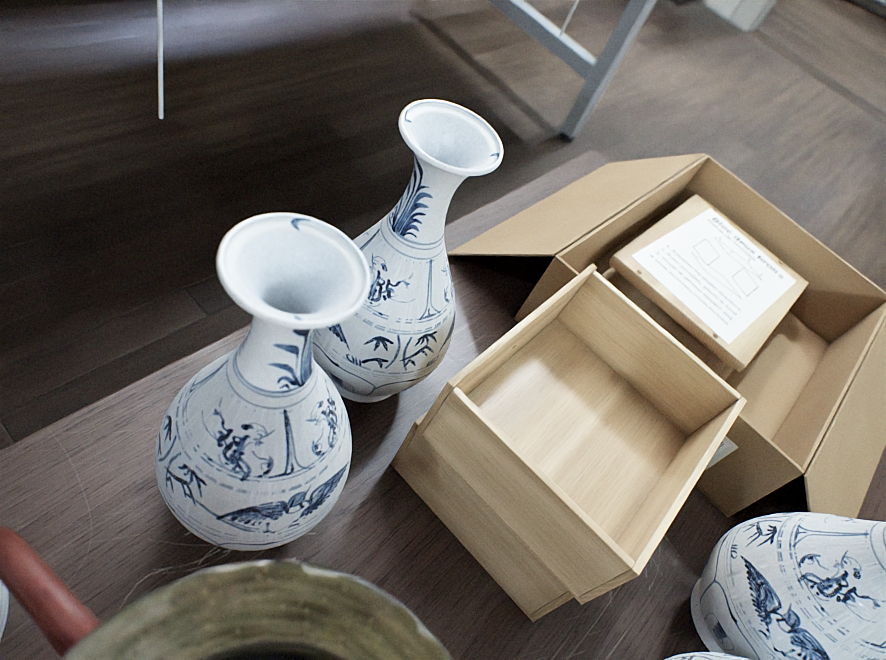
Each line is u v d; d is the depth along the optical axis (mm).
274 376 340
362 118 1631
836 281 835
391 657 242
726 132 2280
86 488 468
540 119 1917
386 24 1963
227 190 1326
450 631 489
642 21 1621
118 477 480
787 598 460
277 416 357
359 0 2001
